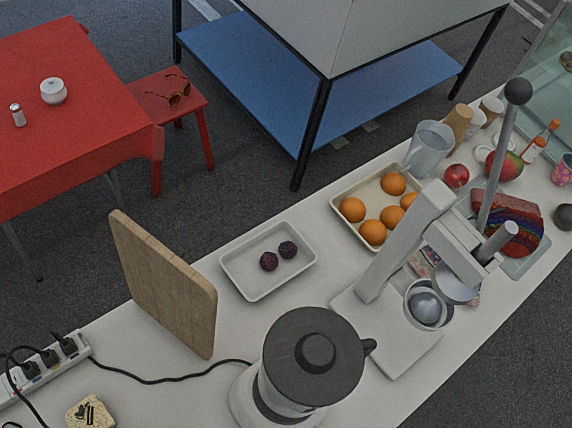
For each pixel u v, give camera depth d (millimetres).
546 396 2013
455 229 780
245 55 2532
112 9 2936
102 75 1633
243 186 2356
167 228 2164
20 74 1578
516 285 1231
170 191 2272
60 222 2086
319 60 1715
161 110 1942
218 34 2594
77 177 1501
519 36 3582
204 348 926
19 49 1643
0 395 853
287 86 2452
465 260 757
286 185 2402
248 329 1054
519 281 1240
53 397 902
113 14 2910
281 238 1189
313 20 1632
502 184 1420
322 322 683
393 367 1032
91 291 1944
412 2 1685
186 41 2522
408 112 2843
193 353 1004
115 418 904
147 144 1595
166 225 2172
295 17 1697
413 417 1882
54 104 1510
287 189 2390
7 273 1914
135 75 2645
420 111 2868
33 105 1513
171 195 2261
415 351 1061
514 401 1980
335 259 1185
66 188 1504
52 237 2041
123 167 2300
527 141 1549
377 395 1019
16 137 1434
